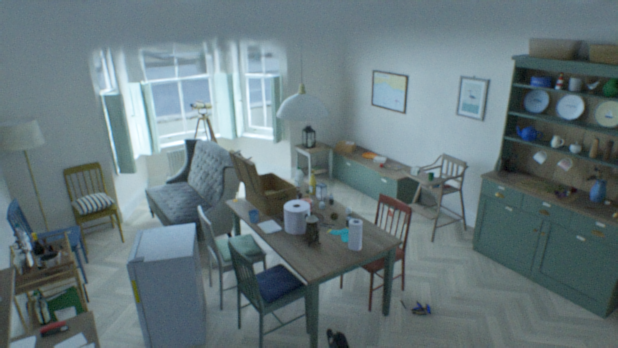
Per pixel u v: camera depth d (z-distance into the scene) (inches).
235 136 245.02
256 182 134.01
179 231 124.08
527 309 136.69
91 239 184.15
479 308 137.77
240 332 129.35
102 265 164.86
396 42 5.74
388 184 205.35
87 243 180.94
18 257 109.68
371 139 239.04
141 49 3.39
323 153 233.10
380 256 124.01
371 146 240.45
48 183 174.95
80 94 171.40
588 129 130.52
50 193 176.60
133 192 212.62
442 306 139.14
